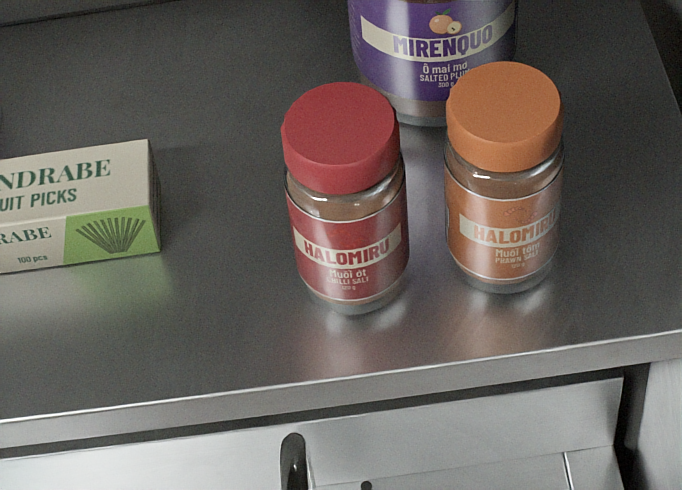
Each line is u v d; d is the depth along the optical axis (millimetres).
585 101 724
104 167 671
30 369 640
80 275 674
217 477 1159
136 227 664
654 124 709
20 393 632
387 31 676
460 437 1152
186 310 655
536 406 1130
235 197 699
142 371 634
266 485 1177
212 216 692
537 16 770
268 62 762
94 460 1122
